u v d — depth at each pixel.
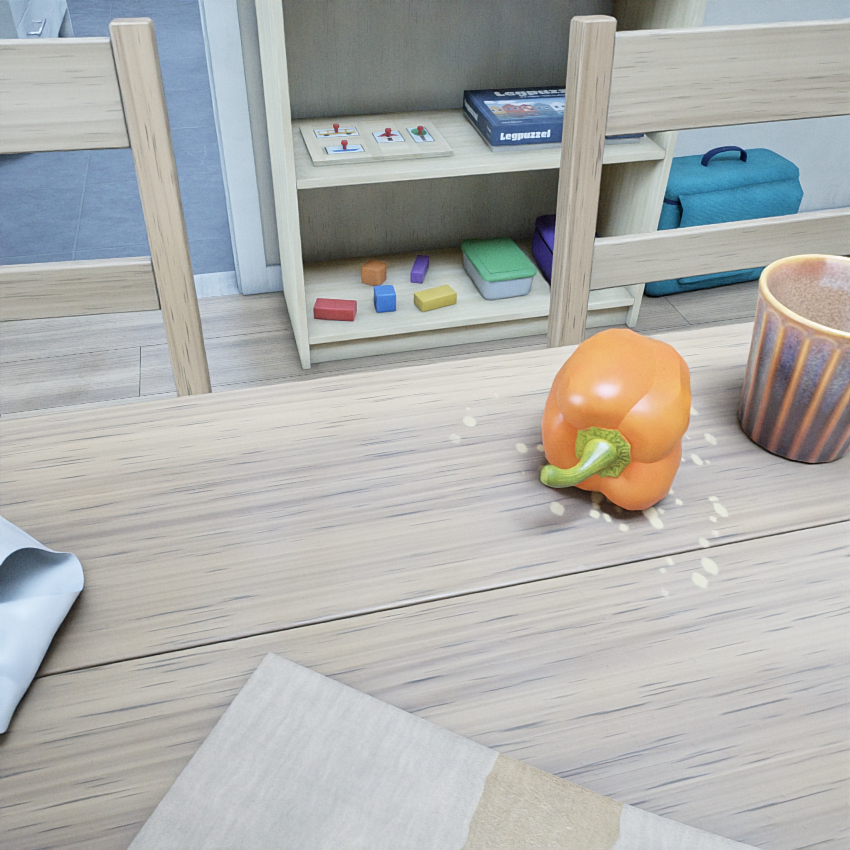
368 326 1.783
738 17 1.917
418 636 0.352
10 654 0.317
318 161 1.569
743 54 0.729
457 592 0.371
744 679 0.339
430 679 0.336
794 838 0.289
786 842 0.287
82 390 1.714
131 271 0.742
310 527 0.400
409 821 0.286
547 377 0.502
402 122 1.745
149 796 0.295
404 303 1.861
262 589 0.370
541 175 2.019
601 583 0.377
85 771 0.302
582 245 0.775
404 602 0.366
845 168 2.264
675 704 0.329
